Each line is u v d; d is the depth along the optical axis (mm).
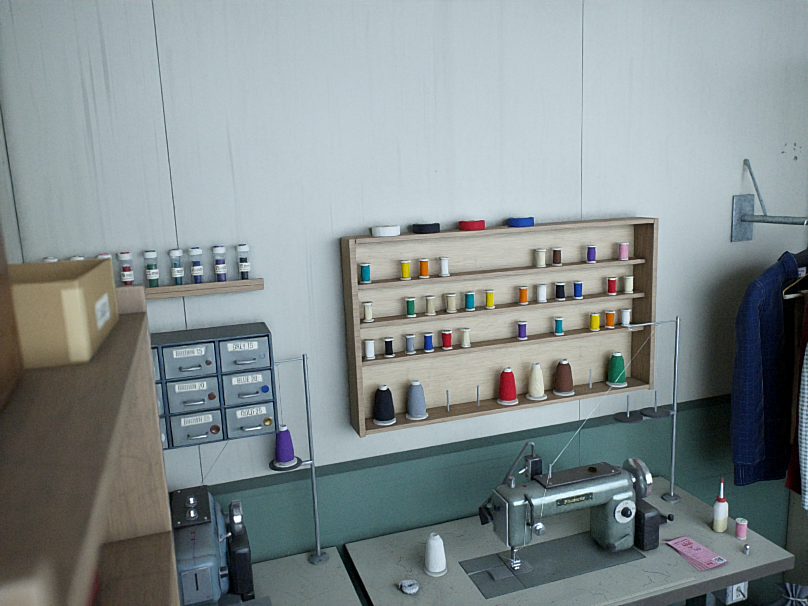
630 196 2142
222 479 1859
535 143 2002
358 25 1776
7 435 505
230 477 1866
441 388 2020
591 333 2089
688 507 2134
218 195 1731
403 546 1976
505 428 2133
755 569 1805
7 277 620
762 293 1990
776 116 2281
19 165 1574
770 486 2566
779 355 2054
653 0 2052
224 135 1712
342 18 1759
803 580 2582
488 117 1939
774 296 2009
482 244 1986
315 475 1945
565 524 2061
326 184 1818
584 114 2040
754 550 1880
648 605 1699
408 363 1971
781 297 2031
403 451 2026
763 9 2191
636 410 2290
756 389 2045
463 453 2098
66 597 299
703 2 2112
